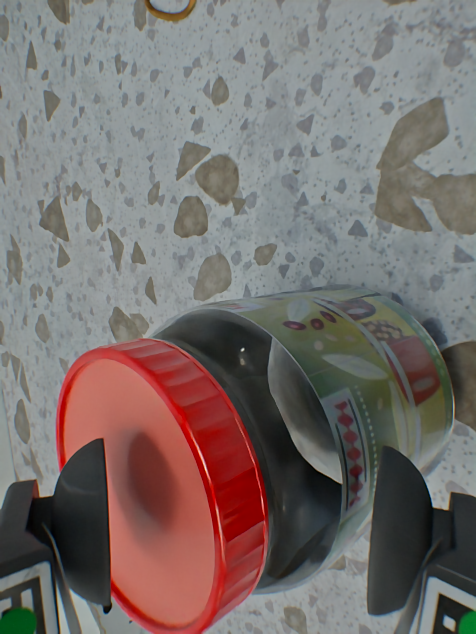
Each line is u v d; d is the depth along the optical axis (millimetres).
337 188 232
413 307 214
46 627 90
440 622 87
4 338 571
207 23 277
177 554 127
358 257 230
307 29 232
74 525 106
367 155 219
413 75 200
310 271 250
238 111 270
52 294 465
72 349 451
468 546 94
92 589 107
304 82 237
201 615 119
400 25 201
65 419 164
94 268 403
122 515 146
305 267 252
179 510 124
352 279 233
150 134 327
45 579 90
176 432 120
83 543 105
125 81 339
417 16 196
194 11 283
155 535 134
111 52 346
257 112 260
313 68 233
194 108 294
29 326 514
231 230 286
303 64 236
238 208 280
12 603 87
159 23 306
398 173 210
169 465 125
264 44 251
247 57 260
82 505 107
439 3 190
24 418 561
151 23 311
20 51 444
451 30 188
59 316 461
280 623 302
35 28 418
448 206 198
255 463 120
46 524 113
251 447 121
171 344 138
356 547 253
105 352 135
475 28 182
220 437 117
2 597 86
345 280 236
